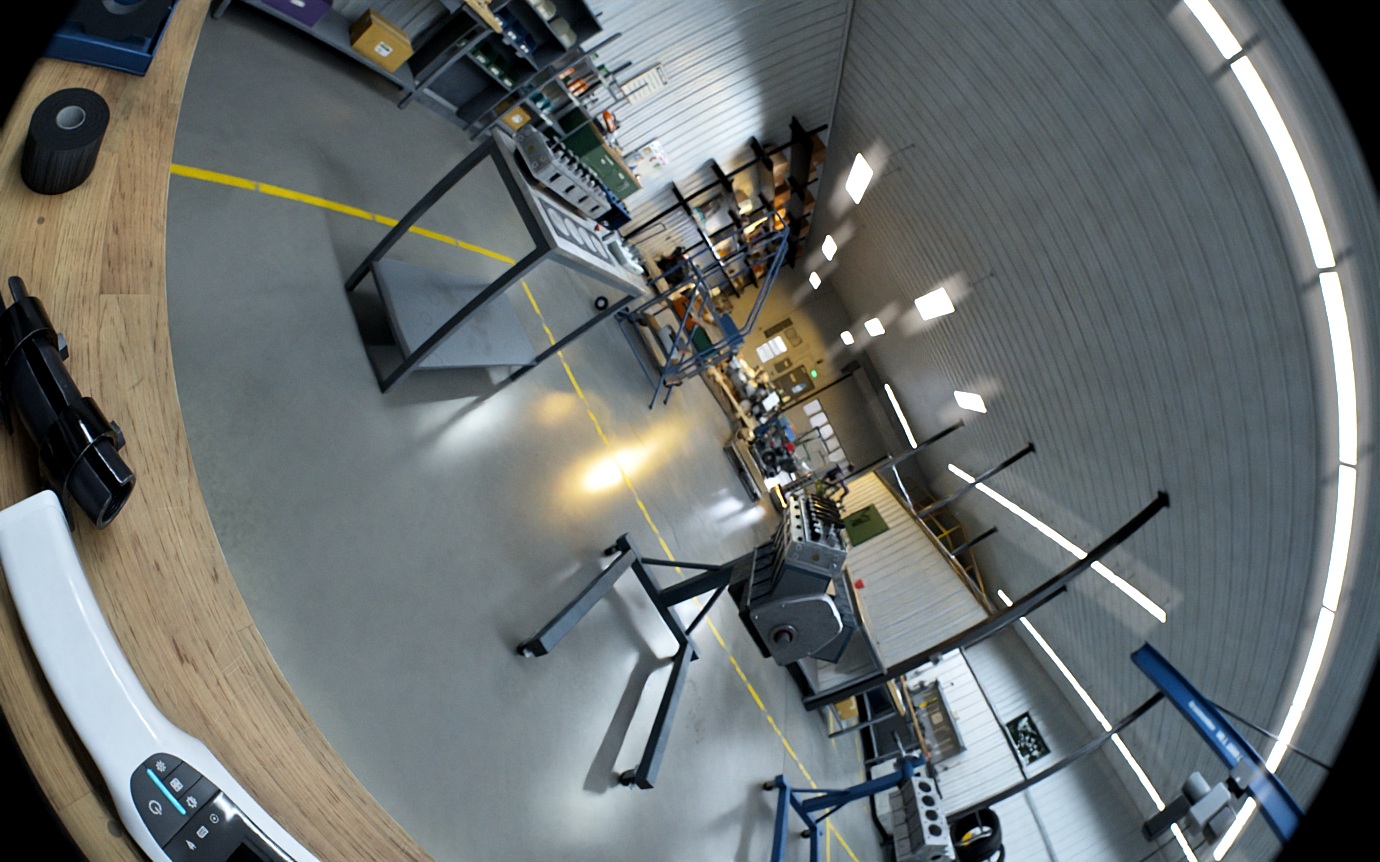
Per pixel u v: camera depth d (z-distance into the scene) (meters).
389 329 1.537
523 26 2.533
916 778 1.866
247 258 0.947
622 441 3.202
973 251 5.017
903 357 11.357
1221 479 1.837
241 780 0.098
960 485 11.233
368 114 1.851
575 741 1.356
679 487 3.827
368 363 1.367
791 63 4.618
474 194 2.805
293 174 1.215
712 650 2.771
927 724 5.436
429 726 0.925
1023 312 4.525
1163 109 1.154
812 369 16.448
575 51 3.150
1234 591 1.664
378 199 1.739
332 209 1.408
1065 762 3.155
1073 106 1.952
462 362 1.625
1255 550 1.399
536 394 2.414
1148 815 2.575
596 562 2.142
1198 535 2.243
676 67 3.984
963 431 9.150
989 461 8.164
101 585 0.076
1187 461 2.304
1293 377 0.865
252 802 0.078
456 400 1.762
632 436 3.426
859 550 6.518
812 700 3.880
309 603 0.812
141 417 0.127
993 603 12.054
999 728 4.465
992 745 4.290
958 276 5.878
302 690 0.671
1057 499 5.535
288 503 0.879
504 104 3.143
